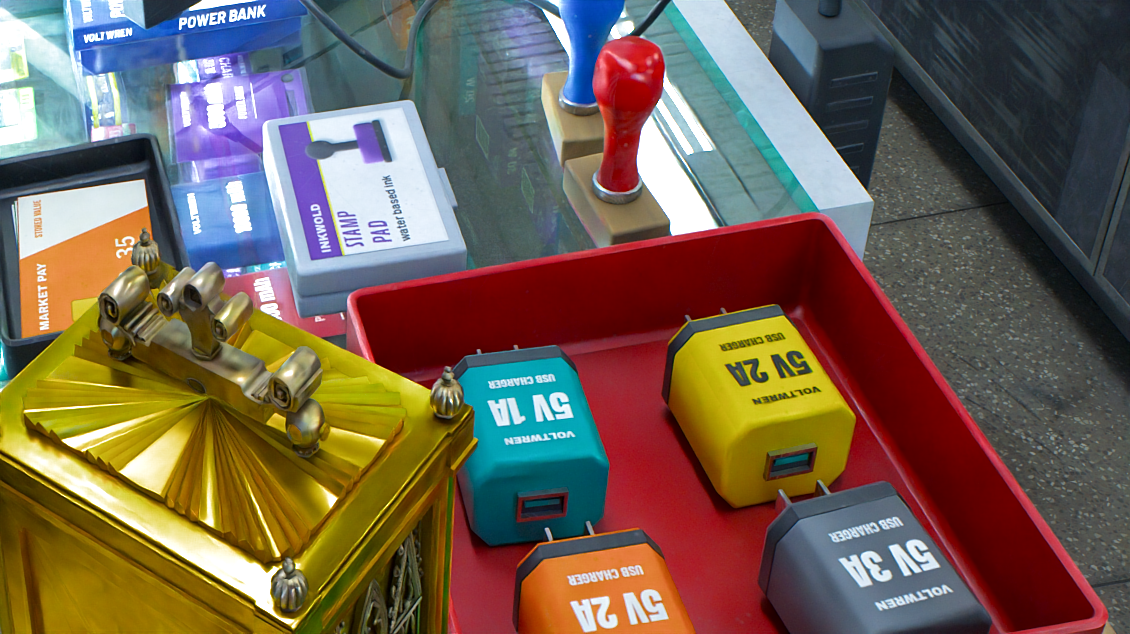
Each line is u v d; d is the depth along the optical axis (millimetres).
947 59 2182
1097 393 1908
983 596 462
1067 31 1924
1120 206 1863
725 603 471
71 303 597
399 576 345
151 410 344
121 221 630
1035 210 2023
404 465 330
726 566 481
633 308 550
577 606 436
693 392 501
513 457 478
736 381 491
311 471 328
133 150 656
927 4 2216
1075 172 1938
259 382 331
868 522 446
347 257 581
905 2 2270
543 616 441
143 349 345
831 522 447
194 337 335
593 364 549
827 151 643
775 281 550
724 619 467
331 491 325
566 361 508
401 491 326
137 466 335
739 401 485
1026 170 2034
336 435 334
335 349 357
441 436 335
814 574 440
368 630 340
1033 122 2009
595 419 530
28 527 353
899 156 2271
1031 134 2016
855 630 424
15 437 348
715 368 496
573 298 545
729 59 696
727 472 487
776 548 453
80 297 599
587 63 624
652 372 543
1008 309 2026
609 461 516
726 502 499
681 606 439
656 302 549
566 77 654
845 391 527
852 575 433
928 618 421
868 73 660
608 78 566
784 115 663
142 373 353
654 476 510
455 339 548
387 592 348
